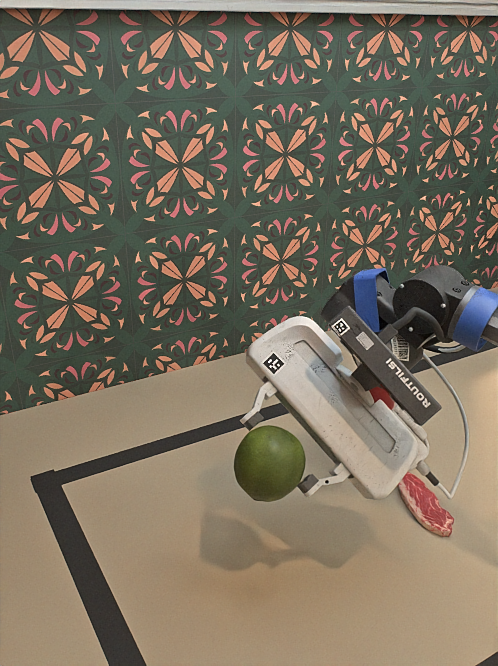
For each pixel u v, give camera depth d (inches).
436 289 22.99
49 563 28.92
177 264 41.17
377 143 45.22
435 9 41.62
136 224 38.63
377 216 48.05
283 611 26.83
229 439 37.48
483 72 47.44
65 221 36.39
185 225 40.31
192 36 35.67
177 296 42.16
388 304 25.26
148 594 27.49
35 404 40.20
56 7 30.70
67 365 40.20
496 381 43.86
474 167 51.07
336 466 24.71
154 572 28.57
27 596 27.28
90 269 38.34
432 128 47.20
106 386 42.28
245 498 32.99
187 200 39.66
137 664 24.53
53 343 39.11
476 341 22.81
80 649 25.07
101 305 39.68
